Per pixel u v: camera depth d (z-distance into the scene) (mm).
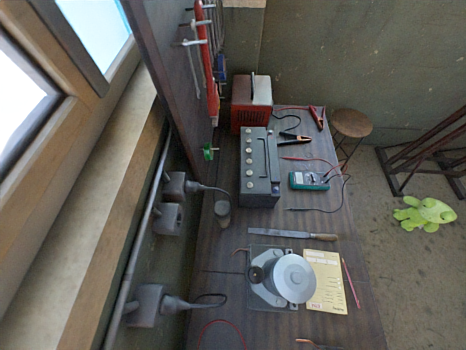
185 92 422
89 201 299
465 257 1538
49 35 250
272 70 1418
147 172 407
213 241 763
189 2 416
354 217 1705
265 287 562
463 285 1440
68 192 301
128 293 356
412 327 1314
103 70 389
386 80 1434
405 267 1502
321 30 1170
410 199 1576
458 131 1299
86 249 263
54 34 256
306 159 964
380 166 1978
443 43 1193
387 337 1287
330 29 1163
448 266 1505
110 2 399
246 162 750
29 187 235
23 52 236
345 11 1080
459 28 1119
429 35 1159
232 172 925
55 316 225
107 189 309
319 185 847
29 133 248
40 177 248
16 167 231
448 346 1264
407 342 1274
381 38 1189
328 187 848
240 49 984
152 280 462
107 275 293
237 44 964
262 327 626
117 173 324
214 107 583
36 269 250
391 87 1482
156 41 268
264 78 937
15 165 232
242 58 1025
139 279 396
